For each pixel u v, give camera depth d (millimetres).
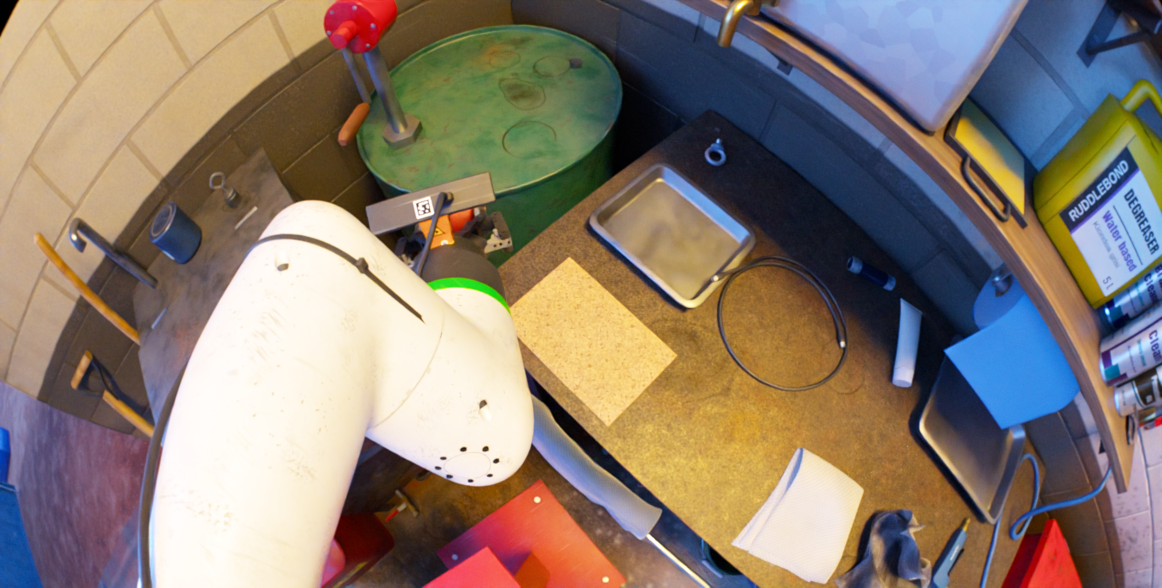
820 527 513
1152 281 148
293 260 171
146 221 564
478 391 254
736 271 639
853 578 480
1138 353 153
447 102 829
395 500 1313
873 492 542
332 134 904
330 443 154
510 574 554
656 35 772
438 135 791
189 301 571
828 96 592
